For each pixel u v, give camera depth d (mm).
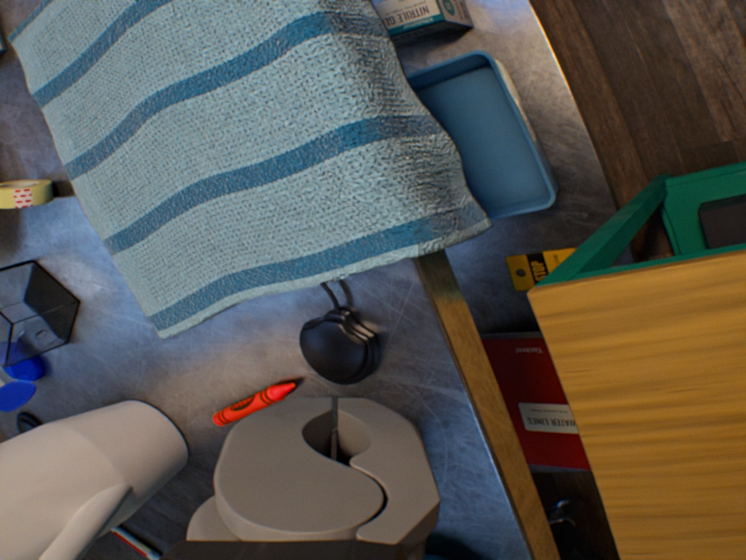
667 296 412
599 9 1050
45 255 582
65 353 629
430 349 406
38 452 471
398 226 379
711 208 877
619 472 476
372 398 445
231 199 436
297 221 415
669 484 457
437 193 410
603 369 453
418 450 202
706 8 958
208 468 577
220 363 510
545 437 1117
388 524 157
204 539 161
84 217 530
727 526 443
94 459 489
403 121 395
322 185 395
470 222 437
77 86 474
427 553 480
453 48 1017
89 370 616
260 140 405
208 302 482
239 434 209
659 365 431
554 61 947
